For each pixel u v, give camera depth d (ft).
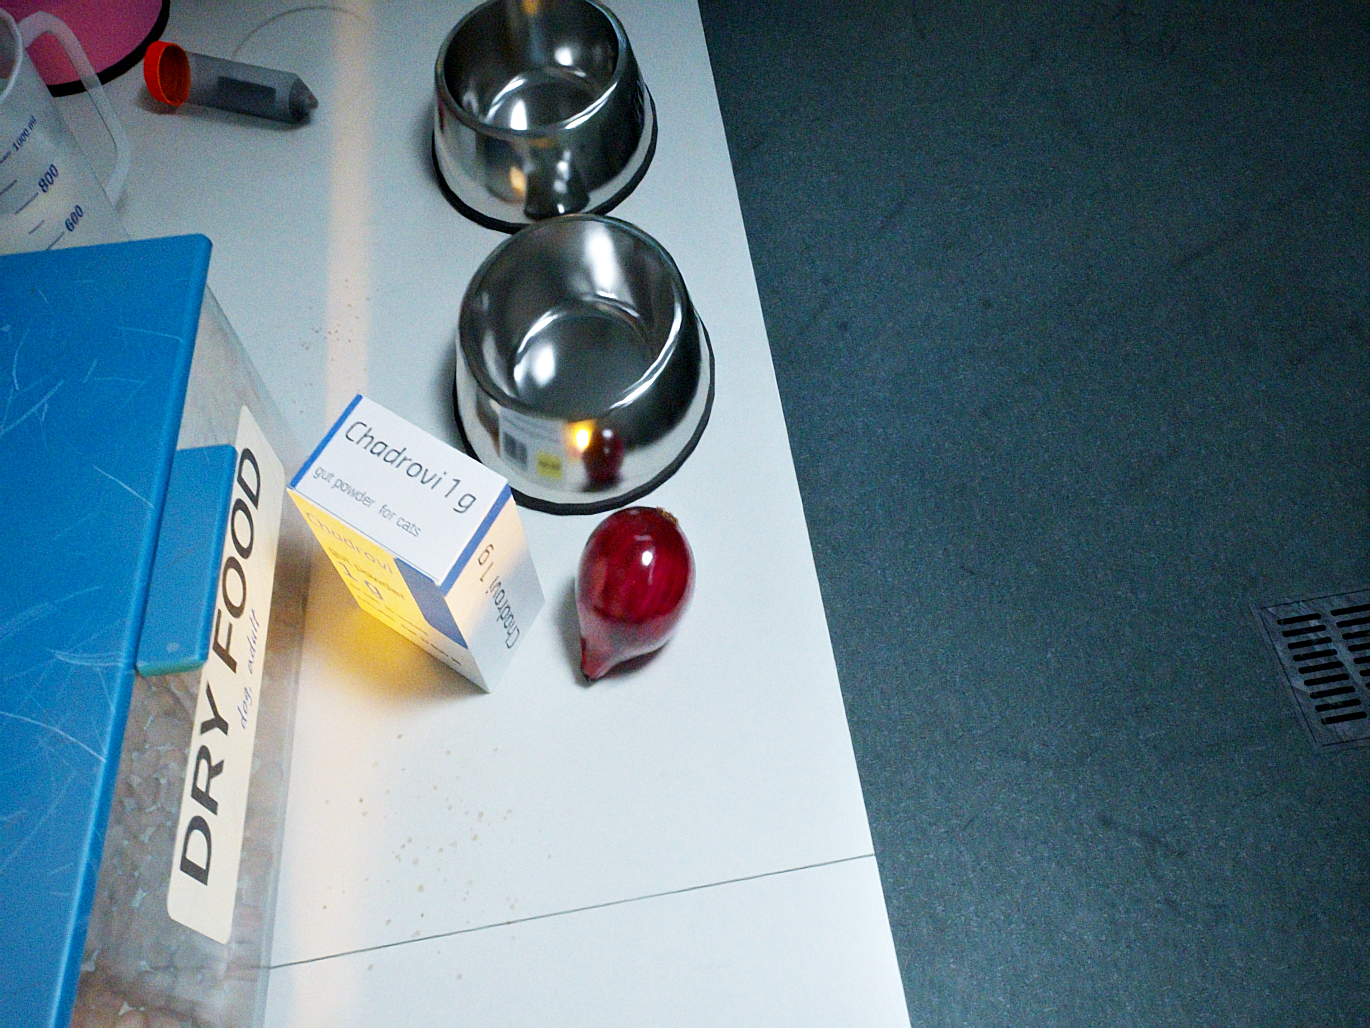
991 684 4.661
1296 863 4.239
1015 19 6.740
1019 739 4.538
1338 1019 3.974
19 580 1.146
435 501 1.363
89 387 1.268
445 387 1.867
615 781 1.513
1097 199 5.976
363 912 1.447
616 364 1.844
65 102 2.288
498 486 1.368
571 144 1.926
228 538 1.383
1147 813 4.361
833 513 5.116
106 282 1.347
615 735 1.546
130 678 1.098
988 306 5.661
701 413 1.771
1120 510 5.033
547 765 1.530
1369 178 5.924
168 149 2.201
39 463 1.219
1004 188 6.059
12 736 1.061
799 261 5.890
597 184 1.999
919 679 4.691
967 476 5.171
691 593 1.522
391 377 1.884
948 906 4.233
